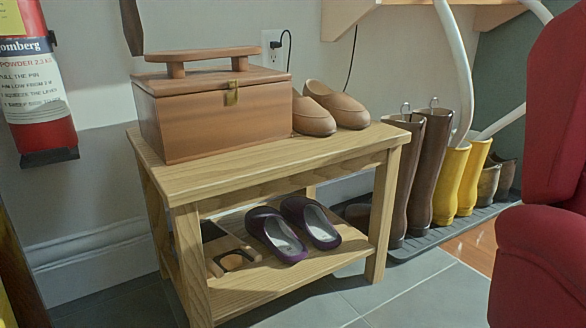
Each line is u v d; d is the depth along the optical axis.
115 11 0.771
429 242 1.147
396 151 0.820
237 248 0.821
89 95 0.803
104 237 0.926
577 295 0.521
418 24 1.270
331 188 1.315
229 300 0.764
